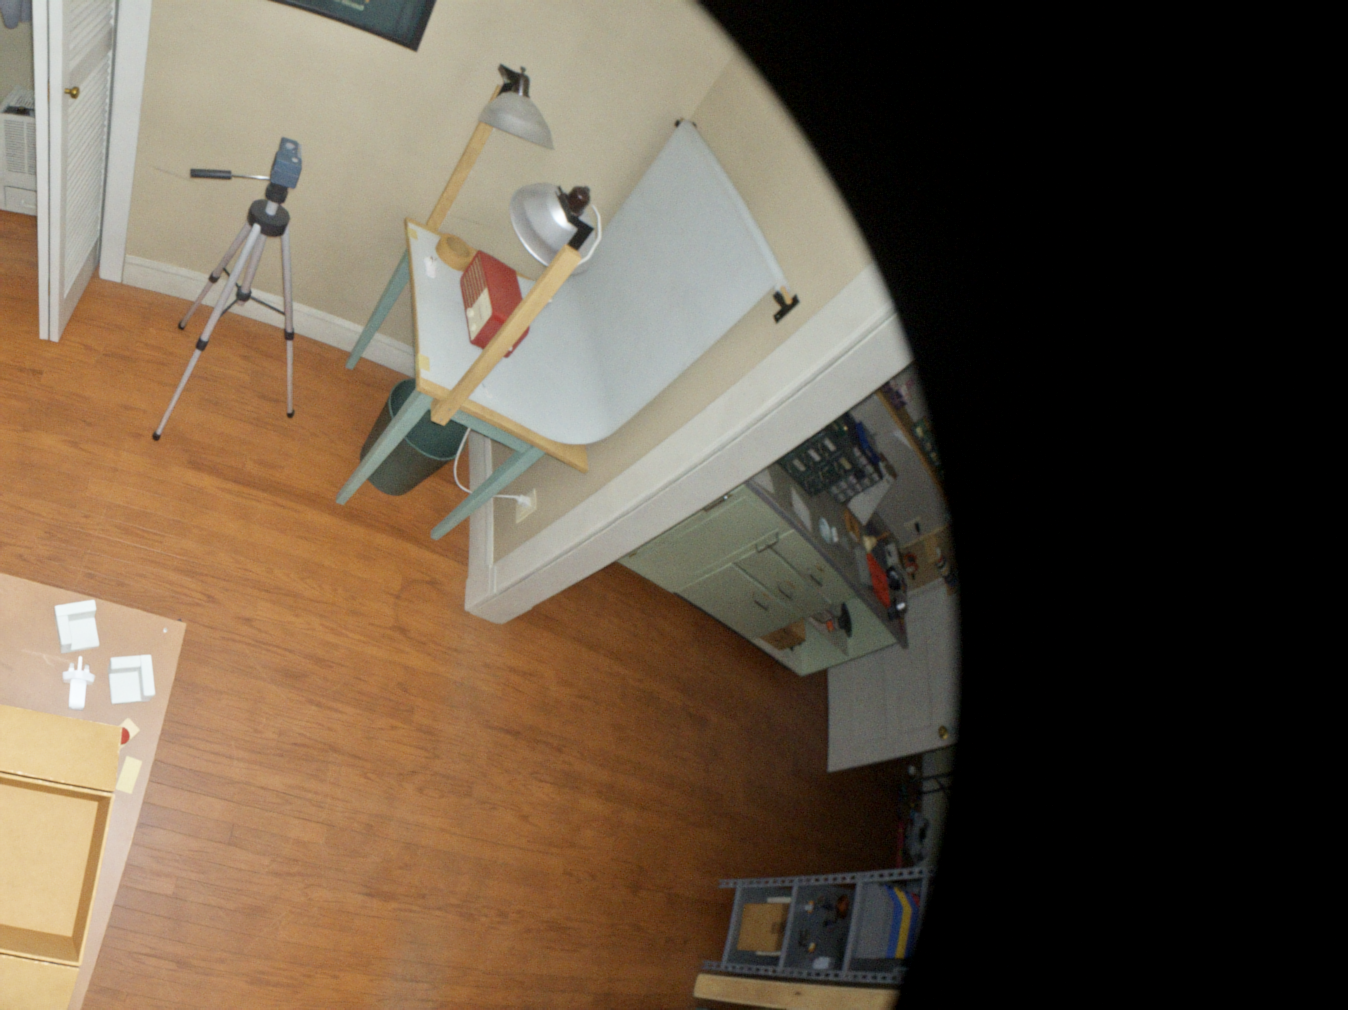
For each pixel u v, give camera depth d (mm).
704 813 1757
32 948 844
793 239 444
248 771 1891
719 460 824
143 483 2085
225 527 2049
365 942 1765
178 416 2136
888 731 1244
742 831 1716
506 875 1780
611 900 1724
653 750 1833
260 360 2184
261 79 1267
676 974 1616
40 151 1404
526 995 1679
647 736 1847
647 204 881
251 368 2177
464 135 1147
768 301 574
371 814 1849
